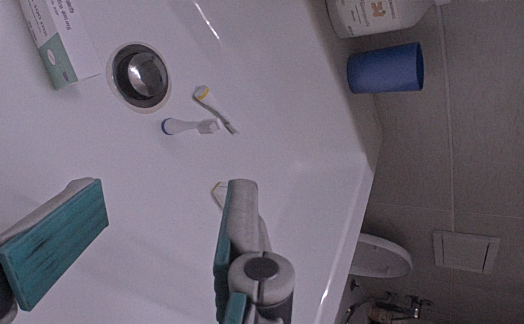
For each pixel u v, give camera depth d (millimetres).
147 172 289
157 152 298
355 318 1770
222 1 332
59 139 222
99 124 250
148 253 266
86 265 153
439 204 723
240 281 68
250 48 375
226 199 112
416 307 1420
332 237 441
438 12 373
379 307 1923
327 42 369
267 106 432
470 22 363
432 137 558
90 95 243
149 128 290
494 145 506
